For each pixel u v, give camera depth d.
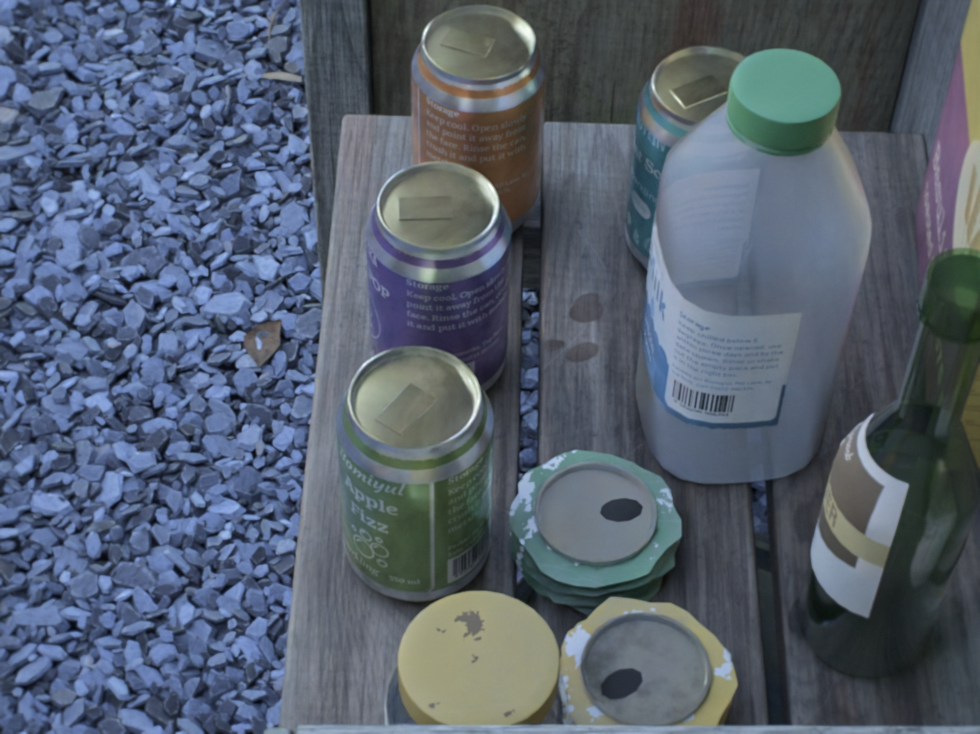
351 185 1.038
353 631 0.862
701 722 0.806
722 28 1.260
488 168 0.960
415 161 0.987
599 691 0.814
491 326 0.900
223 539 1.461
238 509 1.479
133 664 1.386
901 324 0.983
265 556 1.451
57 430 1.523
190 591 1.426
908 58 1.273
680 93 0.922
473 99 0.928
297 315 1.608
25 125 1.739
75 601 1.424
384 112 1.324
